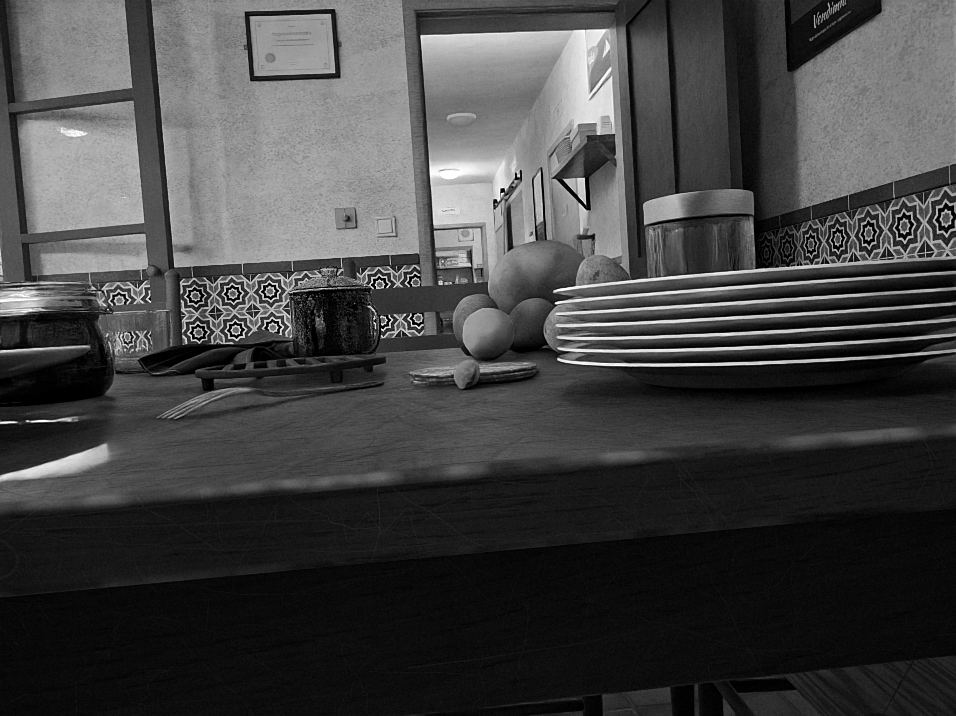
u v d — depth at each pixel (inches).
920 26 70.45
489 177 374.82
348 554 9.70
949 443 10.37
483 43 190.28
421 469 9.84
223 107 116.72
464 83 221.76
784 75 95.97
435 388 21.00
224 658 11.84
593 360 18.91
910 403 12.55
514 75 217.40
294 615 11.91
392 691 12.11
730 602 12.55
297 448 12.08
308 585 11.91
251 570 9.62
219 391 18.99
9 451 13.94
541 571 12.24
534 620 12.26
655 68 108.83
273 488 9.60
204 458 11.70
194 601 11.76
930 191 70.11
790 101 94.94
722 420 12.07
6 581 9.33
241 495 9.55
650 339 14.76
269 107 117.34
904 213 74.01
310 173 118.36
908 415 11.38
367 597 12.00
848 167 83.49
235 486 9.60
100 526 9.40
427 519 9.77
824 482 10.23
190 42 115.84
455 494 9.78
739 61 108.35
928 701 24.38
